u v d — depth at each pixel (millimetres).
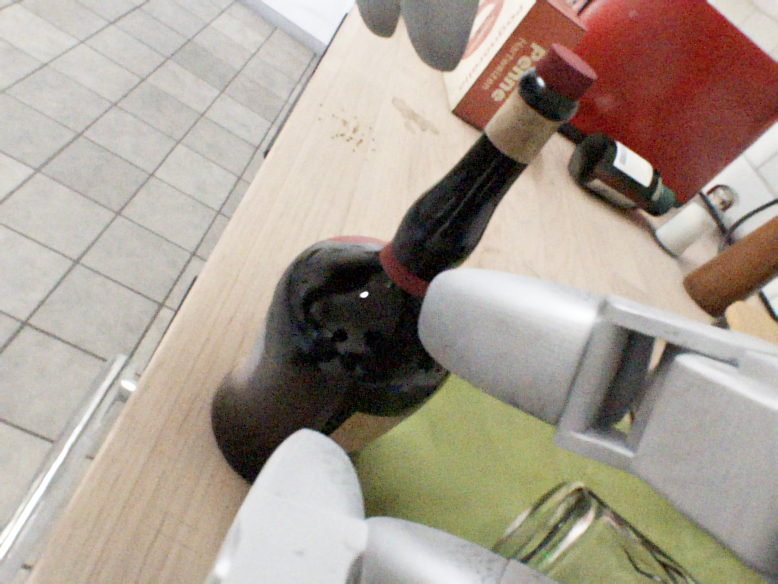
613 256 550
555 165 626
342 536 64
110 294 1325
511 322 100
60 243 1338
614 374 103
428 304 113
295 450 83
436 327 110
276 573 56
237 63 2295
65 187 1447
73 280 1296
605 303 95
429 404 284
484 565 116
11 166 1398
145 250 1461
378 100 480
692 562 320
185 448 204
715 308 586
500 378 102
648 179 616
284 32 2711
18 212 1329
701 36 624
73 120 1607
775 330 364
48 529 977
